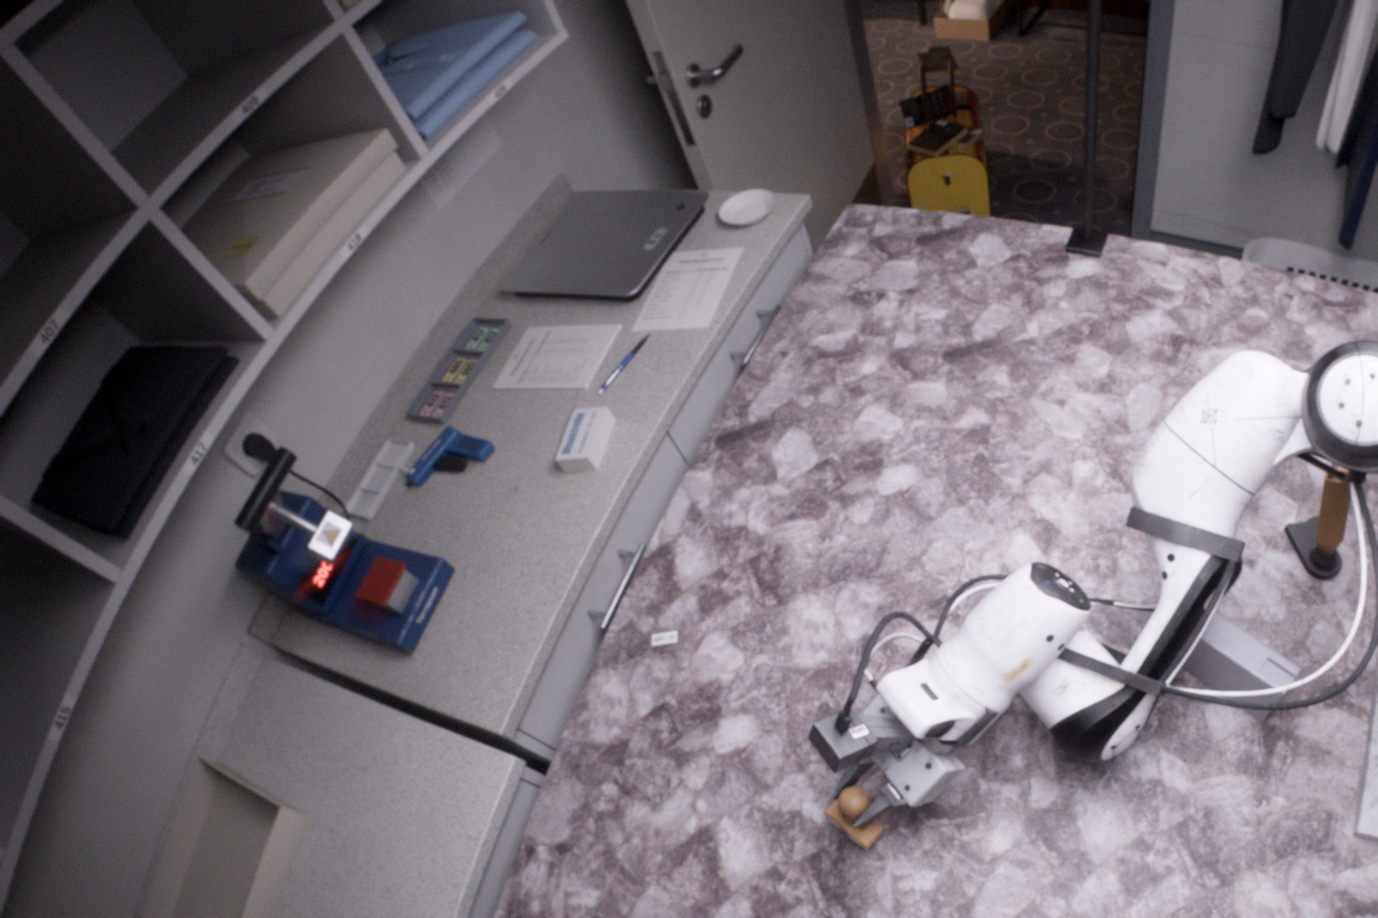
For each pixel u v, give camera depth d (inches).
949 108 90.68
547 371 46.90
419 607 39.47
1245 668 33.87
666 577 40.60
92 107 18.63
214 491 34.53
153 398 22.81
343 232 26.87
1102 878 34.87
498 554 42.22
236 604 38.07
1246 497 27.81
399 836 36.47
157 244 18.97
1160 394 43.82
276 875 34.77
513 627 40.49
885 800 31.47
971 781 36.49
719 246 50.63
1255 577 39.69
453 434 44.71
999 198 101.72
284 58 20.13
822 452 42.99
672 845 35.71
